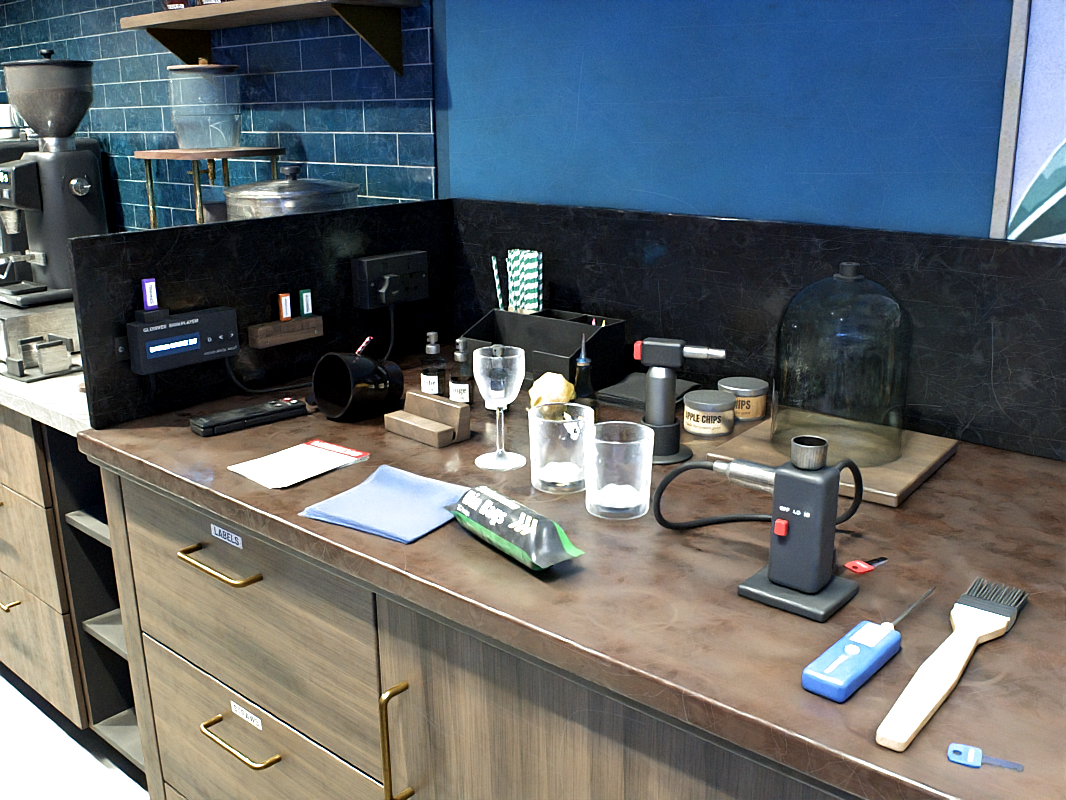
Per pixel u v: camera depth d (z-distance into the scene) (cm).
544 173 178.6
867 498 117.3
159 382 153.1
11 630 245.7
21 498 220.6
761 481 94.0
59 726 247.3
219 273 157.6
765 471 94.0
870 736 73.6
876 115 137.8
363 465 131.2
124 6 257.3
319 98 213.9
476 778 105.5
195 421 144.0
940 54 130.3
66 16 278.6
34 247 241.1
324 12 198.0
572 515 114.7
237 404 158.8
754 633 88.5
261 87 226.3
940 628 88.8
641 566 101.8
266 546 122.9
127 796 221.7
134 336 145.8
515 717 99.1
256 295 163.6
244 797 142.7
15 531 227.8
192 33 231.4
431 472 128.5
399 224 184.1
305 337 168.9
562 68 170.9
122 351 147.2
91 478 217.5
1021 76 123.9
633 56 161.2
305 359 173.5
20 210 234.4
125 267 145.5
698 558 103.5
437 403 142.2
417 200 201.0
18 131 288.4
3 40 308.2
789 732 74.5
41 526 216.2
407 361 184.7
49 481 212.6
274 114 225.3
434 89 192.1
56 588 218.5
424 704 108.6
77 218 238.6
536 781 99.2
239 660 134.1
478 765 104.8
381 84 200.5
